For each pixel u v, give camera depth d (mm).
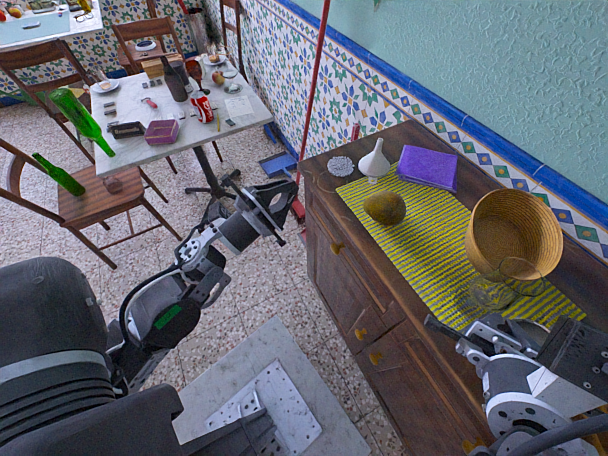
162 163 1995
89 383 164
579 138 459
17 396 137
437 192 599
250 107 1103
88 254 1552
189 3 2609
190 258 360
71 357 167
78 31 1653
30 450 102
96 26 1694
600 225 482
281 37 1365
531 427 204
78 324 181
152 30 1552
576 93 439
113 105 1138
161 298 349
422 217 560
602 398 169
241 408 703
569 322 184
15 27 1720
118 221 1687
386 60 784
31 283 173
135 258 1528
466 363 403
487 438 416
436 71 652
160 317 329
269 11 1371
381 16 736
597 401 172
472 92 593
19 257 1553
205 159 1443
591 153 452
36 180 1926
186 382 1161
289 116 1737
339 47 963
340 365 1182
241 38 1995
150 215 1708
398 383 705
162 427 184
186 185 1854
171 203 1762
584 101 434
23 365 148
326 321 1294
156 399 198
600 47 394
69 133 1742
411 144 701
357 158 675
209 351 1231
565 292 461
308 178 642
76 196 1225
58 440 112
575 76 432
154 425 177
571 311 440
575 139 464
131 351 326
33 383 144
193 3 2624
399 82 765
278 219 424
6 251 1580
